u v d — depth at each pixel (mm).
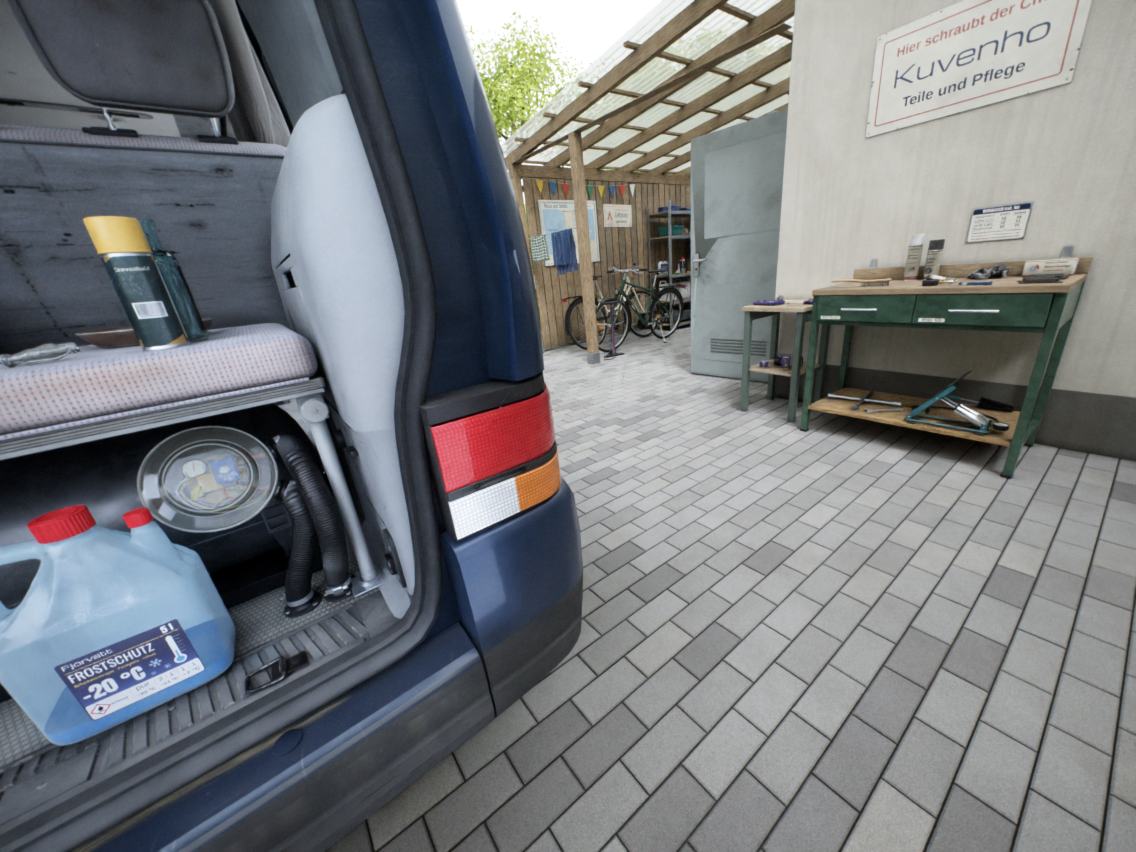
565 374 4714
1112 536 1537
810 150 2663
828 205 2674
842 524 1746
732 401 3335
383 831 902
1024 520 1666
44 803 498
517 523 705
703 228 3673
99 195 767
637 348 5776
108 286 838
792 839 830
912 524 1705
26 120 1751
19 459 662
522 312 629
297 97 686
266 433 799
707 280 3797
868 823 842
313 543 743
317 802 568
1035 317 1729
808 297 2929
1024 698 1038
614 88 3780
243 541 788
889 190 2416
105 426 530
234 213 889
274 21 634
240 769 556
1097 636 1175
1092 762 903
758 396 3391
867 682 1112
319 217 526
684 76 3196
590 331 4943
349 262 548
